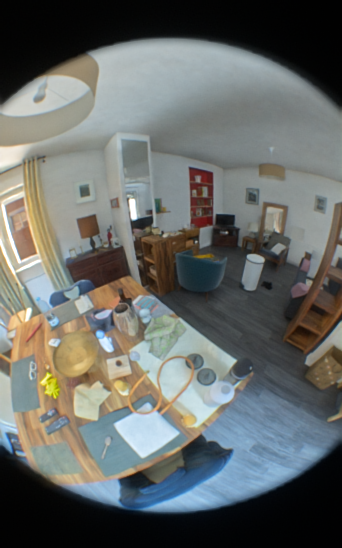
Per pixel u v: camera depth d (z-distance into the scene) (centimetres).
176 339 73.9
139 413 38.5
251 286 215.0
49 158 105.6
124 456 20.1
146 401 44.9
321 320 96.2
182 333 77.9
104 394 42.5
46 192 129.5
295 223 252.0
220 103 56.1
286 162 162.1
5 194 85.3
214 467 13.3
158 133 130.2
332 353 60.0
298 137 63.9
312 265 160.4
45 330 76.3
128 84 30.5
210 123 98.9
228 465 28.7
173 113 81.6
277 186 247.0
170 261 209.4
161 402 44.7
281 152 128.0
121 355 66.4
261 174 151.9
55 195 141.2
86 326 83.8
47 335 72.7
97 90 27.9
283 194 244.8
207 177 342.6
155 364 62.0
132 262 212.2
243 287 229.7
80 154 133.6
